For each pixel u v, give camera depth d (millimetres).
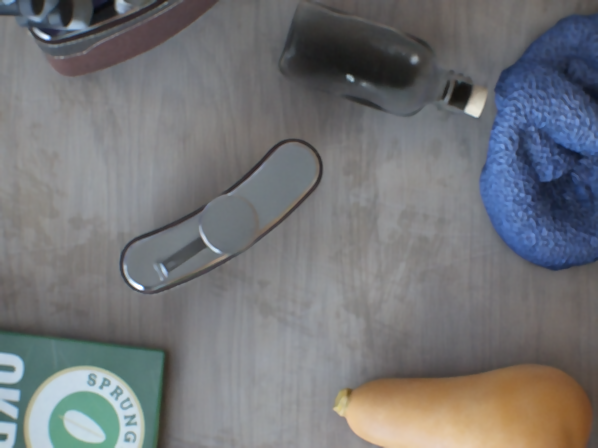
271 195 613
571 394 684
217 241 594
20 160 713
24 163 713
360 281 730
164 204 720
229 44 726
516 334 739
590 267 744
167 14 650
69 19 542
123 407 703
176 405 718
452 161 737
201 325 721
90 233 716
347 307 729
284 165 614
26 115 714
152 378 705
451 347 735
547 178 720
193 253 601
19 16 539
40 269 712
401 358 731
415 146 736
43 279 712
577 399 685
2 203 711
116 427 702
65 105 716
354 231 731
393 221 733
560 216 724
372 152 733
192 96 723
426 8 738
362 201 732
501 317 738
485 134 740
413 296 733
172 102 722
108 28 611
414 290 733
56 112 716
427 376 733
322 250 729
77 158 716
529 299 740
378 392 702
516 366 700
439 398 692
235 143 725
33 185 713
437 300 734
